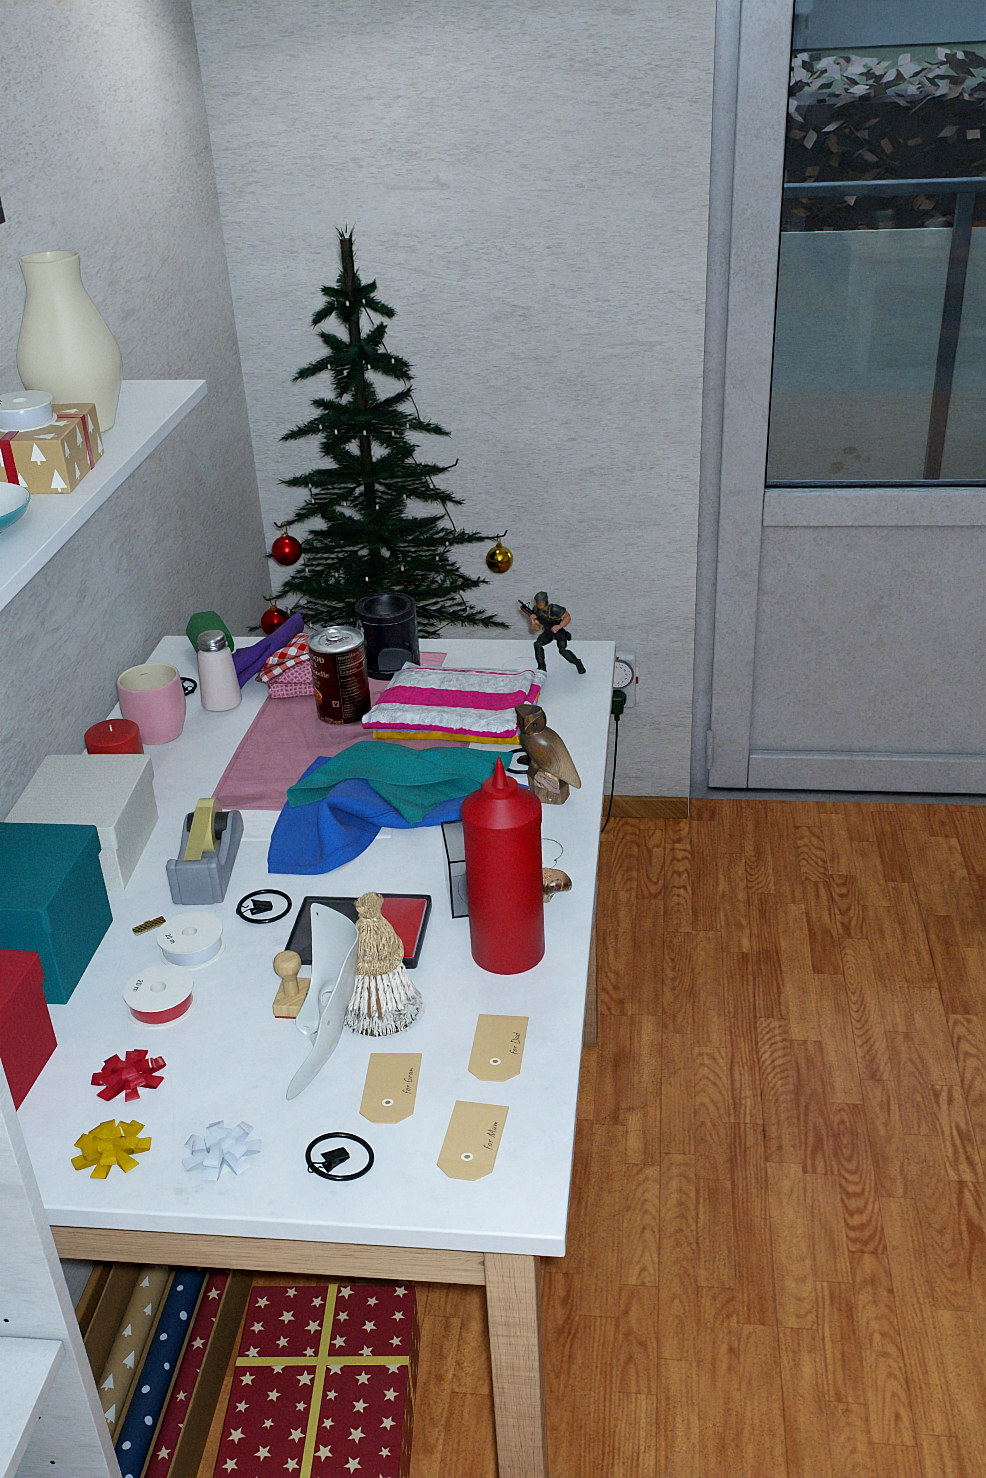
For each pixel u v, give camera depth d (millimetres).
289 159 2433
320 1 2303
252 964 1494
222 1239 1279
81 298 1629
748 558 2813
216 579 2507
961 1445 1788
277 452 2709
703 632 2932
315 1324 1852
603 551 2736
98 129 1963
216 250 2475
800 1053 2394
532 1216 1191
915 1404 1838
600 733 1874
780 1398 1853
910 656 2912
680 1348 1922
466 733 1841
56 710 1859
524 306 2514
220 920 1562
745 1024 2461
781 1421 1825
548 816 1709
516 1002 1423
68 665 1894
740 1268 2028
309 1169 1247
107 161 1995
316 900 1578
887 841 2912
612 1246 2070
